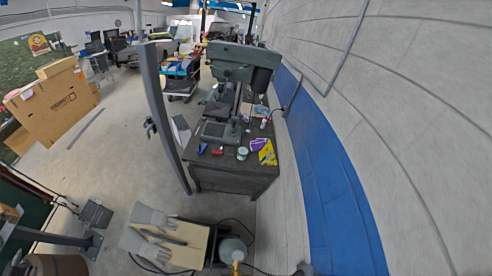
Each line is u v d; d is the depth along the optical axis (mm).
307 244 485
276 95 1638
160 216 631
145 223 578
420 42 117
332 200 446
